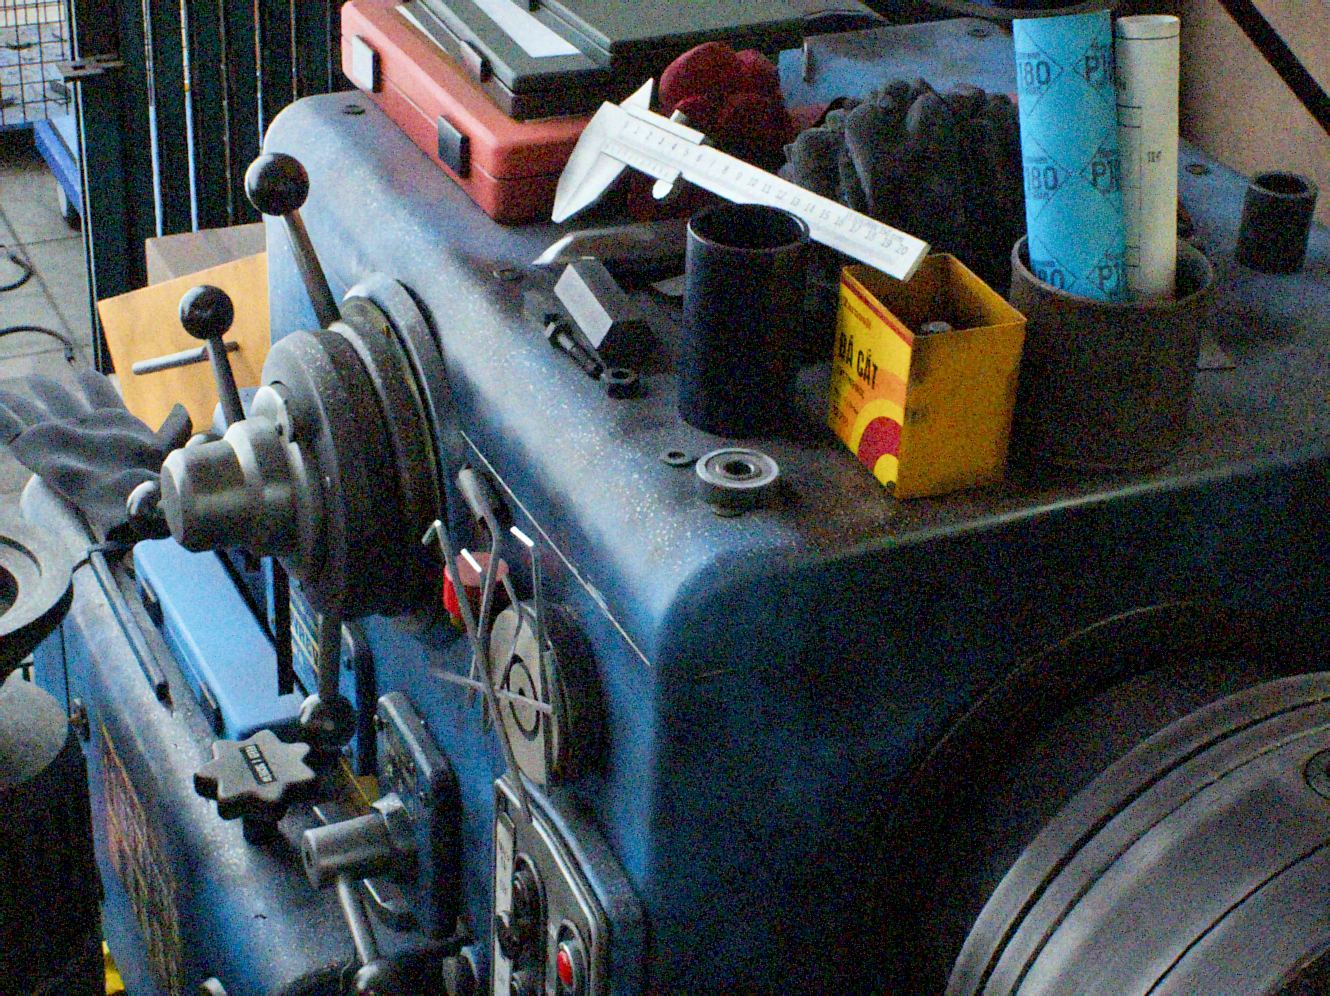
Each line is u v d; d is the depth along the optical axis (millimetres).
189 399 1735
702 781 878
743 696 867
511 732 949
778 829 907
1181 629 942
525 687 924
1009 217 964
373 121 1165
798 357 913
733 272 878
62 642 1516
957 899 910
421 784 1098
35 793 1250
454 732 1079
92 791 1512
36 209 4197
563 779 918
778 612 854
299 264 1064
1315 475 941
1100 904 814
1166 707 899
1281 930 771
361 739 1198
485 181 1066
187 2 2218
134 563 1473
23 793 1245
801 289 894
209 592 1402
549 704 903
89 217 2249
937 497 881
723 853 901
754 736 879
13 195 4243
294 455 1016
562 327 965
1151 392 886
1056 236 887
